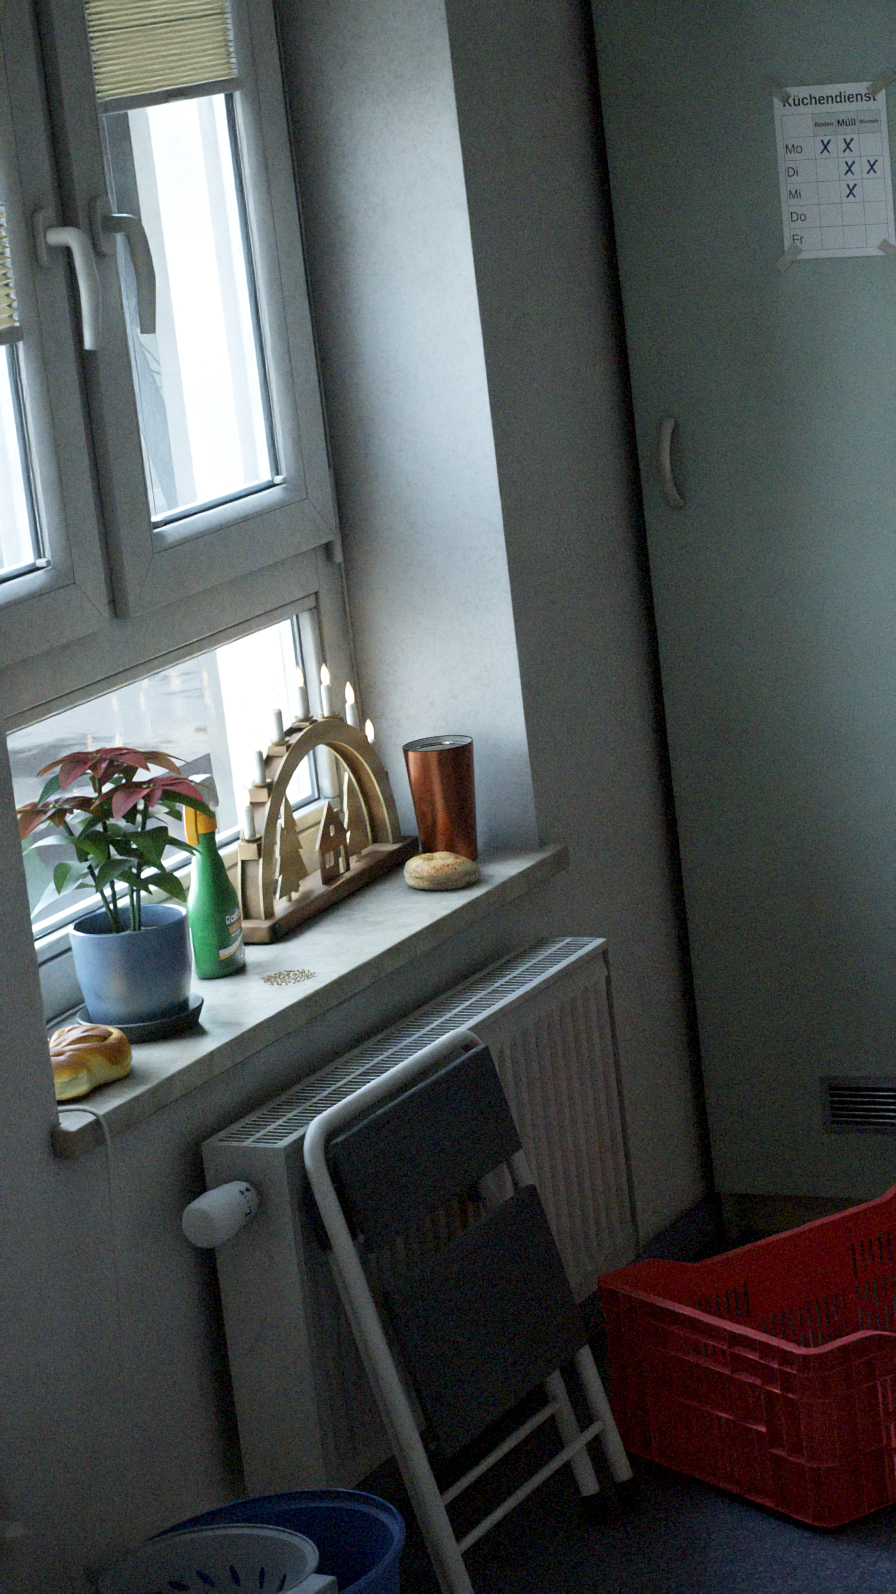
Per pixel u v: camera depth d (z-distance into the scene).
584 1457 4.494
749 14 4.950
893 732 5.088
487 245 4.844
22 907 3.964
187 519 4.662
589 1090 4.789
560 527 5.016
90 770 4.234
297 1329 4.194
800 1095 5.273
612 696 5.147
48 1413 4.002
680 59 5.007
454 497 4.902
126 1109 4.074
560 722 5.015
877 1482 4.430
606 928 5.129
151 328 4.462
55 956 4.443
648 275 5.096
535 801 4.953
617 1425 4.676
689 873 5.272
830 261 4.977
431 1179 4.278
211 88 4.687
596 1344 5.062
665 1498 4.549
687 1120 5.346
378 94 4.820
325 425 4.953
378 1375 4.160
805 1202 5.372
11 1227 3.945
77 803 4.270
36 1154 3.984
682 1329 4.536
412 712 5.001
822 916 5.196
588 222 5.089
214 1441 4.281
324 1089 4.342
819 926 5.202
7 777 3.941
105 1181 4.094
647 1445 4.658
